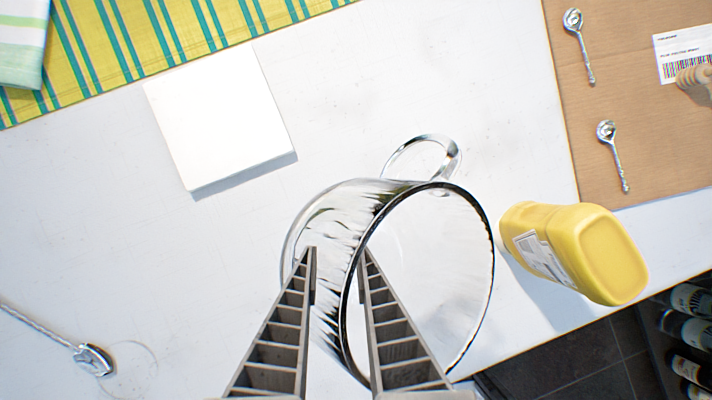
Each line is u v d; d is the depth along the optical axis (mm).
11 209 384
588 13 419
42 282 388
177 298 399
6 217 384
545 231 308
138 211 393
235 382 127
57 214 387
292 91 402
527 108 422
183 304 400
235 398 117
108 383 397
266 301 407
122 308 395
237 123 385
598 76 422
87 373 395
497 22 416
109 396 397
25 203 385
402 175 414
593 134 424
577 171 424
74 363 393
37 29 367
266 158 389
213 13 390
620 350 1238
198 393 404
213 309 403
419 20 410
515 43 419
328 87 404
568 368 1226
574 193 430
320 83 404
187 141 382
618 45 423
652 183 432
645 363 1247
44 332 384
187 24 389
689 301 940
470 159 419
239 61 382
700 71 404
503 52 418
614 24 422
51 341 391
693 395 1059
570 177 429
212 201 399
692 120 433
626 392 1245
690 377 1017
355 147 409
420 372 136
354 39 405
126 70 386
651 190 432
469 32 414
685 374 1031
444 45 413
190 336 402
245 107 385
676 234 441
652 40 426
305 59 402
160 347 400
